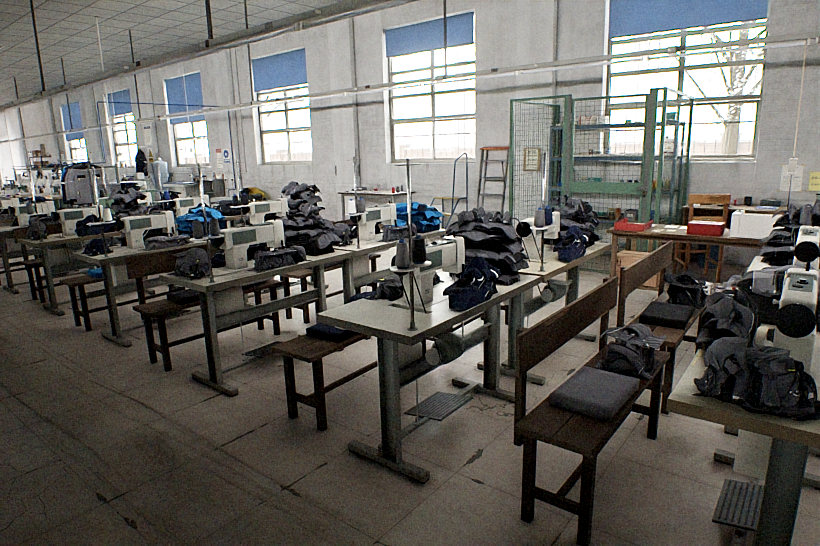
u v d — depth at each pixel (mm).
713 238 4156
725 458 2414
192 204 6267
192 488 2369
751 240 3992
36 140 20547
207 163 13494
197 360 3887
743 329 1705
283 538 2044
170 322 4809
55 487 2382
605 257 7078
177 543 2023
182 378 3573
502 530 2055
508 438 2720
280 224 3643
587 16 6893
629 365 2333
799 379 1376
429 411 2808
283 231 3668
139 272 3719
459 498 2258
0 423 2986
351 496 2292
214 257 3526
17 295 5951
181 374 3640
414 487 2343
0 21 9053
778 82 5757
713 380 1493
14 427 2938
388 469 2484
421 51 8660
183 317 4950
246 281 3211
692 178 6508
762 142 5970
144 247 4372
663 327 2977
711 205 6149
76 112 17706
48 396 3331
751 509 1956
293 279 6342
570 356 3764
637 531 2017
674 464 2438
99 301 5596
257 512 2199
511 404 3084
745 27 5971
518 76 7537
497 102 7951
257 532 2079
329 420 2960
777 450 1482
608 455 2535
